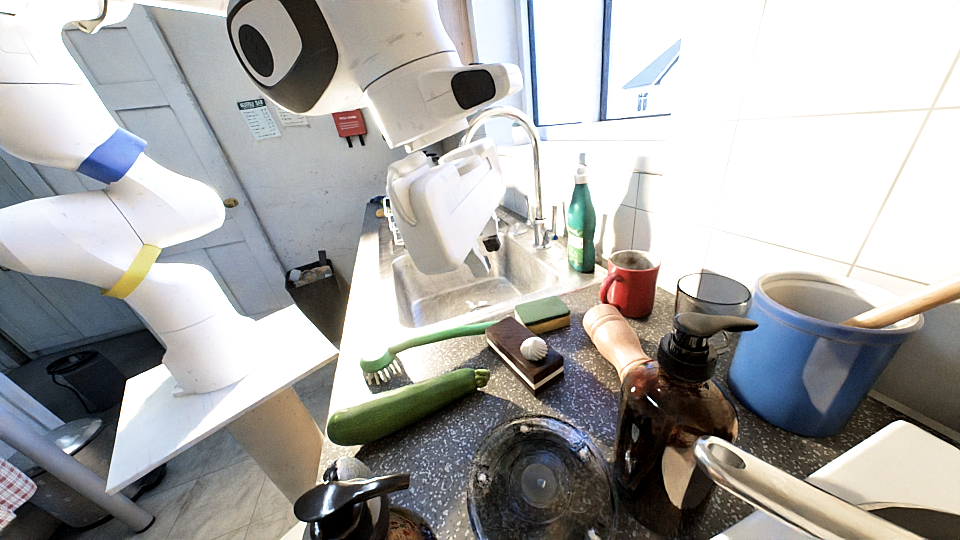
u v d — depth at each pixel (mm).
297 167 1913
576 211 584
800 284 309
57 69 363
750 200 379
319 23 200
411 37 202
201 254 1788
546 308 491
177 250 1741
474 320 530
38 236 384
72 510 1084
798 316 251
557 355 377
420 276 911
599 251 709
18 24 329
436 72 206
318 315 1880
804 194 328
